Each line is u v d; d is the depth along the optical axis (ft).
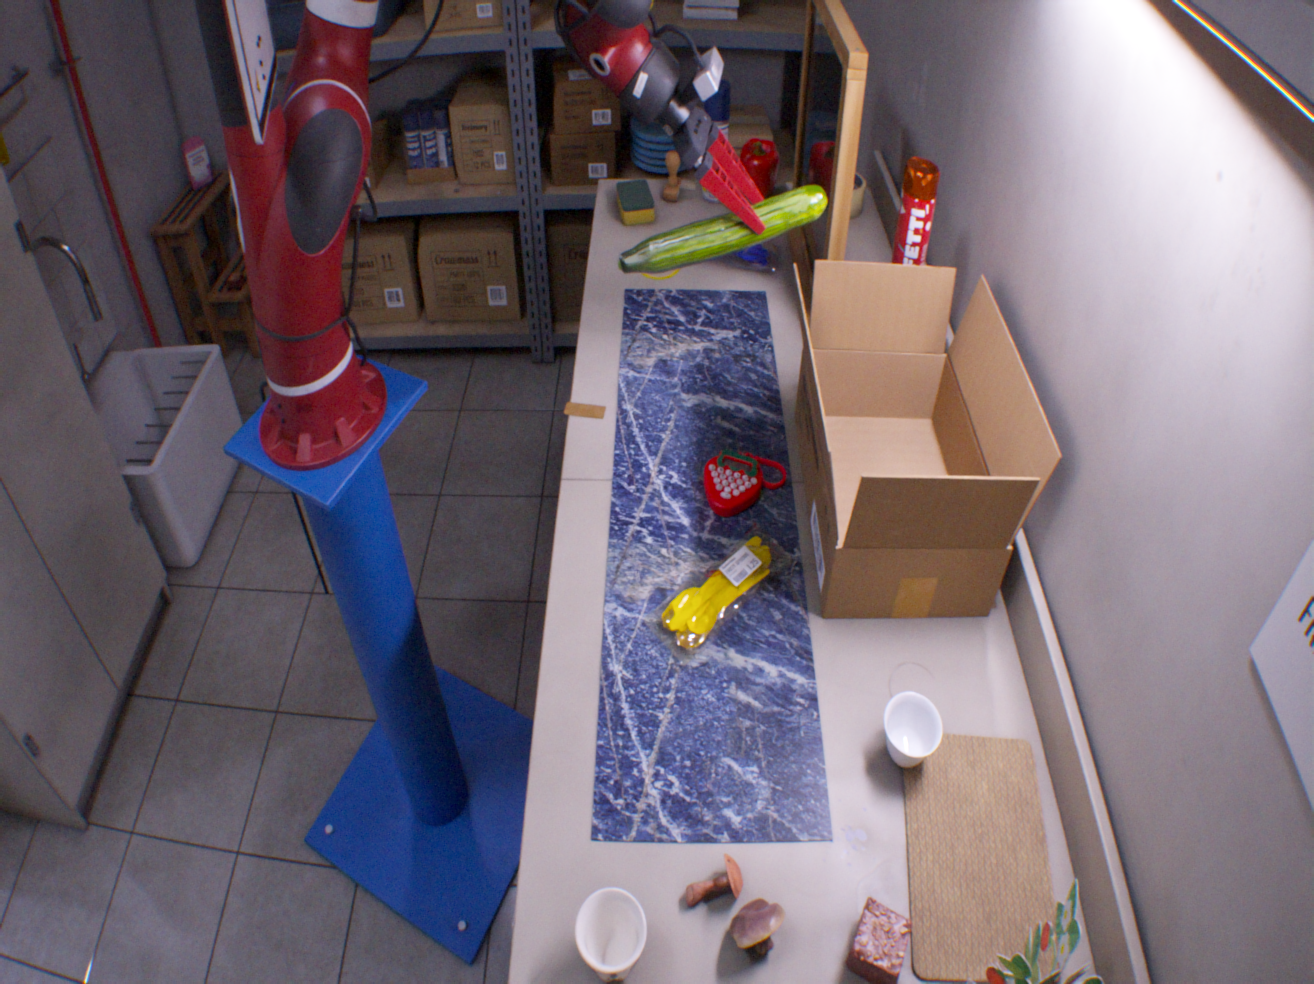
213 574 7.160
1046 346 2.859
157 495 6.624
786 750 2.745
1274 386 1.580
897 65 4.722
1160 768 2.034
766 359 4.096
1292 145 1.458
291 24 6.916
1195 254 1.887
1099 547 2.459
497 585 7.115
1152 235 2.100
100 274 7.459
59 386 5.199
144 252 8.268
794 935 2.347
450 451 8.198
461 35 6.947
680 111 3.373
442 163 8.055
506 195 7.902
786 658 2.982
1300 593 1.476
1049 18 2.669
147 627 6.641
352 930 5.178
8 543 4.648
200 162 8.617
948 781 2.638
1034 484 2.597
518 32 6.925
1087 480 2.548
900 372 3.650
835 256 3.914
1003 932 2.296
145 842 5.455
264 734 6.121
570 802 2.636
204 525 7.367
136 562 6.274
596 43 3.095
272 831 5.604
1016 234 3.103
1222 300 1.776
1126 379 2.284
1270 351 1.590
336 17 3.201
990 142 3.330
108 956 4.864
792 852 2.518
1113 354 2.361
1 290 4.498
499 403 8.650
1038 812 2.543
